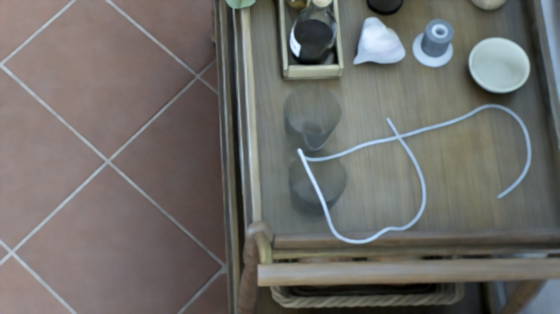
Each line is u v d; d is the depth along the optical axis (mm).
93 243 2291
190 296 2244
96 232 2300
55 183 2345
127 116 2409
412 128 1671
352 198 1625
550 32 1842
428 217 1613
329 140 1663
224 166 2122
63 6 2522
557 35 1810
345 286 2015
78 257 2278
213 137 2388
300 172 1642
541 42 1695
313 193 1628
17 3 2525
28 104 2422
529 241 1585
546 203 1621
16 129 2397
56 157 2370
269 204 1621
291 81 1704
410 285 2017
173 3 2525
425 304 1944
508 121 1675
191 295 2245
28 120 2406
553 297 1852
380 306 2010
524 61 1684
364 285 2019
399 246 1593
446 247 1594
